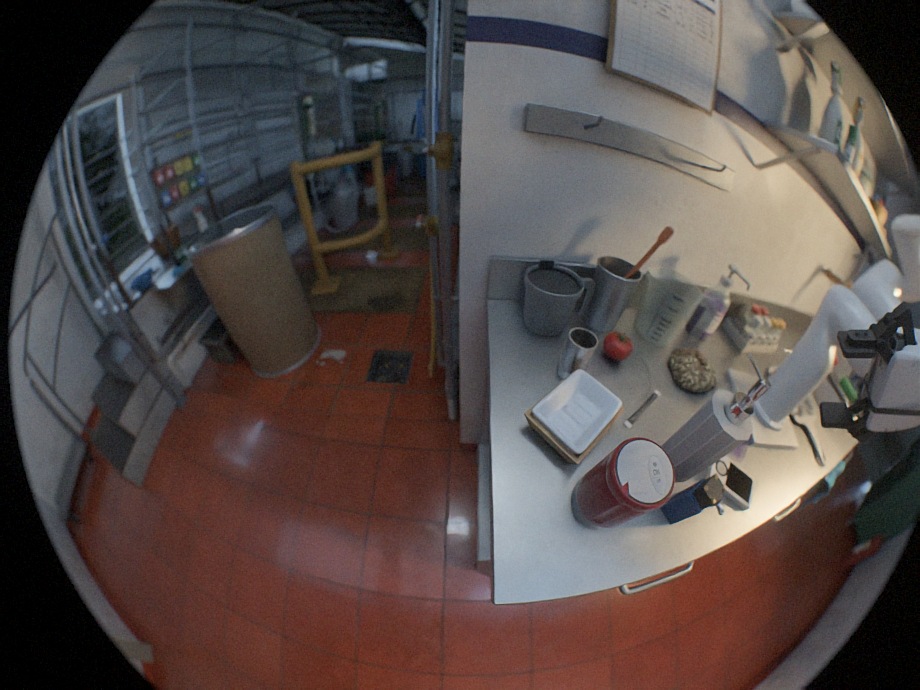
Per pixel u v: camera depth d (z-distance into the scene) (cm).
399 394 141.0
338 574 75.5
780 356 51.7
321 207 293.9
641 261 44.5
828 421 11.3
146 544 44.4
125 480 61.0
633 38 19.9
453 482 109.9
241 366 143.9
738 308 57.8
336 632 57.2
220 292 95.1
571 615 68.9
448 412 135.2
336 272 227.1
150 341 90.9
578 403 37.9
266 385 136.1
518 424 38.0
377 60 418.5
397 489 105.5
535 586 22.7
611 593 73.6
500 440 36.1
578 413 37.0
